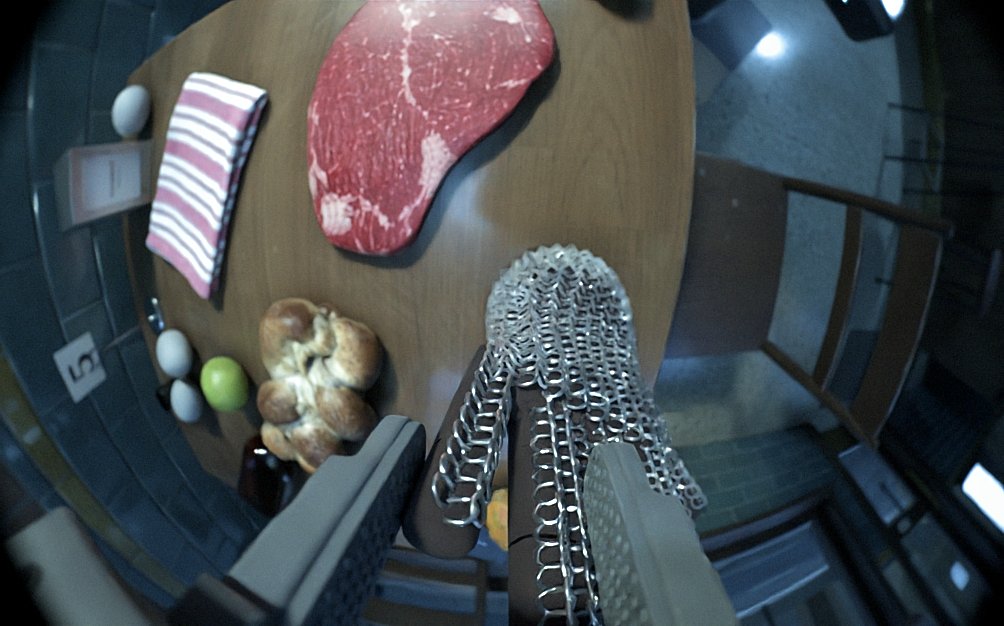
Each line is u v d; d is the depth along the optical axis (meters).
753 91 0.778
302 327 0.246
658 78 0.213
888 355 0.265
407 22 0.180
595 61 0.211
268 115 0.216
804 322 1.115
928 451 0.707
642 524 0.052
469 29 0.187
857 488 0.778
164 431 0.342
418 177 0.233
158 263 0.265
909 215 0.197
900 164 0.738
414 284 0.282
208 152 0.211
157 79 0.158
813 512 0.856
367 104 0.209
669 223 0.261
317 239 0.266
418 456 0.083
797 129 0.808
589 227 0.264
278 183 0.244
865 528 0.567
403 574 0.650
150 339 0.313
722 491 1.053
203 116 0.193
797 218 0.948
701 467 1.202
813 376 0.459
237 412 0.350
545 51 0.195
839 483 0.869
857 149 0.779
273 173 0.240
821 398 0.424
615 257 0.273
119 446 0.211
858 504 0.702
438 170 0.232
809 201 0.916
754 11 0.435
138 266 0.263
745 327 0.616
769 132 0.834
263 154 0.231
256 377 0.324
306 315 0.253
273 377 0.268
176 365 0.265
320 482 0.051
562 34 0.202
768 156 0.871
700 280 0.579
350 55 0.189
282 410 0.250
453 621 0.549
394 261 0.275
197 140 0.202
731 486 1.068
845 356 1.190
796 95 0.747
